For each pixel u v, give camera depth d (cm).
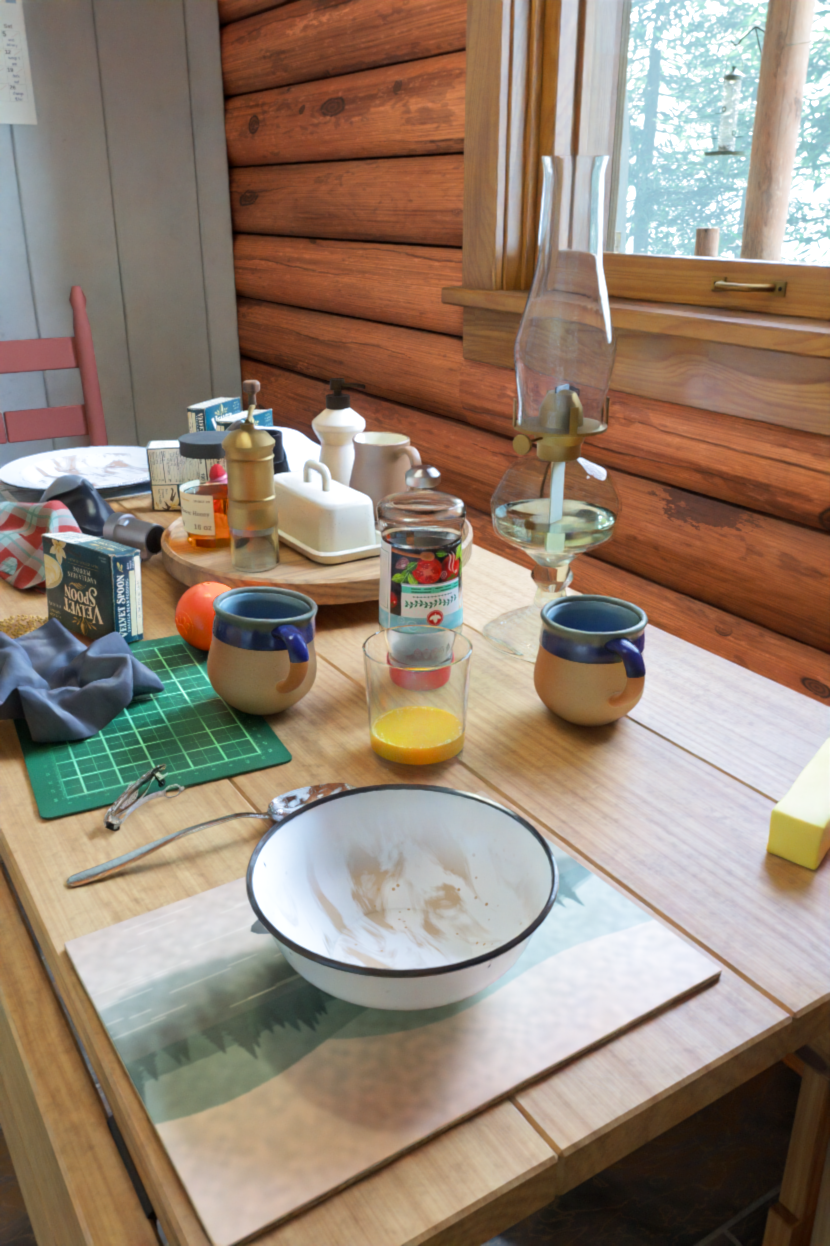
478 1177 43.7
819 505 124.5
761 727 80.9
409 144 182.6
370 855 60.4
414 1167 44.2
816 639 130.1
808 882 62.6
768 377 123.9
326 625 100.3
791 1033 53.0
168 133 235.3
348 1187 43.3
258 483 99.1
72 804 70.2
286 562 105.5
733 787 72.7
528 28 153.1
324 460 132.4
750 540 134.9
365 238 203.3
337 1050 49.6
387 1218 42.0
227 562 105.5
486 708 84.0
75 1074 52.5
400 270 192.2
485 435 182.2
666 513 146.8
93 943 56.7
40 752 76.8
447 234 178.4
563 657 77.7
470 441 184.7
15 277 228.0
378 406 211.3
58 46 218.0
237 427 145.0
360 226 201.7
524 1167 44.2
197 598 90.7
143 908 60.3
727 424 134.0
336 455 131.6
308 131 210.2
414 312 191.9
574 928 57.9
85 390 201.3
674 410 141.2
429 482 107.3
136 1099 47.5
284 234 232.8
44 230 228.1
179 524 115.4
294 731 80.3
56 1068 52.9
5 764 75.7
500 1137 45.6
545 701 80.3
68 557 95.6
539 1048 49.7
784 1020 52.1
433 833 60.7
